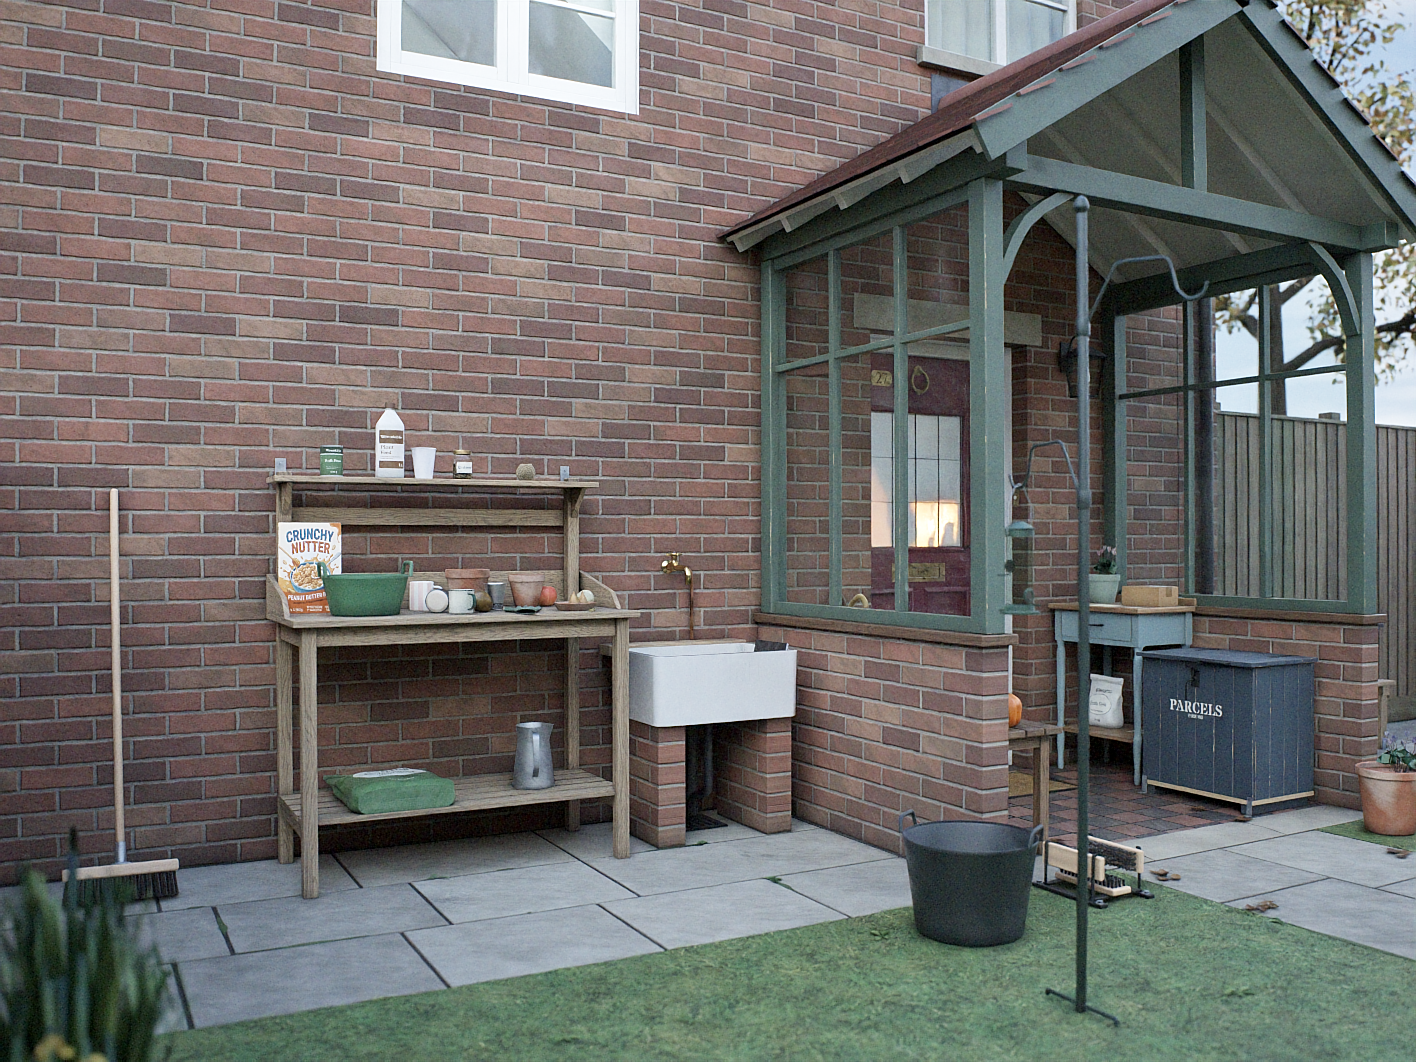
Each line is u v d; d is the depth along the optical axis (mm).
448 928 3442
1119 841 4379
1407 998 2839
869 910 3615
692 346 4969
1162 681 5145
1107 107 4998
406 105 4413
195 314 4072
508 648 4596
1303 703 4895
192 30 4063
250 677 4155
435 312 4465
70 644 3889
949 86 5603
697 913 3589
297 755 4228
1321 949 3205
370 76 4350
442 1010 2830
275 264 4196
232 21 4124
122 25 3958
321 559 4090
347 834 4308
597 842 4449
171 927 3418
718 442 5025
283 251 4209
